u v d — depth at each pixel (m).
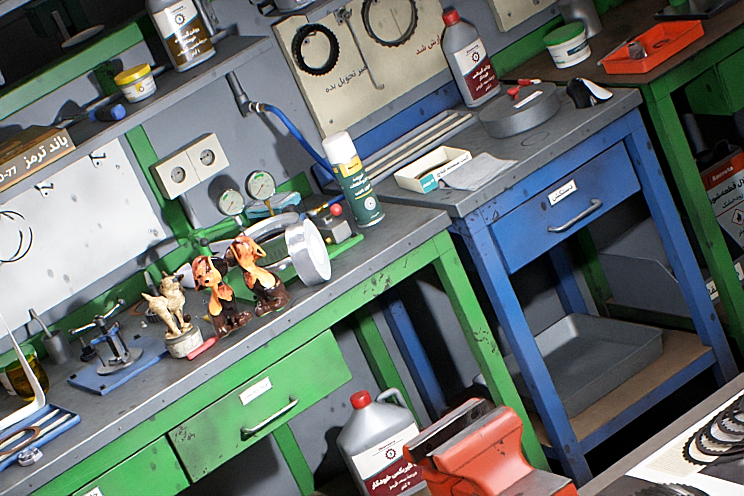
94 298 4.977
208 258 4.464
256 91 5.099
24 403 4.716
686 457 3.257
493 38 5.394
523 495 3.144
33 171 4.588
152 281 4.823
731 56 4.992
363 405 5.023
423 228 4.650
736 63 5.003
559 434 4.942
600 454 5.386
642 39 5.093
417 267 4.674
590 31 5.385
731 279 5.107
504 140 4.936
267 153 5.143
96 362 4.724
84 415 4.481
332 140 4.724
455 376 5.521
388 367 5.352
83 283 4.935
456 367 5.517
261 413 4.555
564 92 5.070
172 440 4.464
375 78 5.211
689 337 5.225
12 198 4.592
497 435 3.209
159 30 4.811
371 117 5.264
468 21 5.349
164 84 4.822
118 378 4.566
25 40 7.324
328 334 4.600
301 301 4.541
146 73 4.762
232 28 5.040
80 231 4.908
